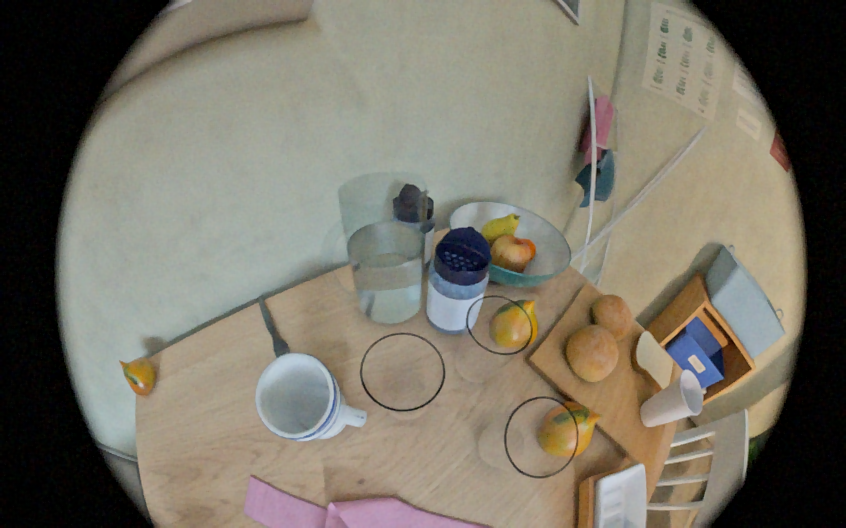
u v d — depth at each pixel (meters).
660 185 0.652
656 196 0.694
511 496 0.151
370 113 0.272
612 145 0.791
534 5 0.211
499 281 0.344
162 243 0.158
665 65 0.292
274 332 0.271
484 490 0.160
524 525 0.120
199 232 0.202
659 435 0.152
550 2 0.207
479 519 0.133
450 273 0.232
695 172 0.449
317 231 0.348
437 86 0.295
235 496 0.096
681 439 0.159
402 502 0.145
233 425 0.165
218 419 0.162
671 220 0.659
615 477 0.115
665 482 0.115
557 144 0.625
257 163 0.216
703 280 0.510
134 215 0.102
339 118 0.251
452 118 0.358
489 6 0.199
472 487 0.163
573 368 0.248
